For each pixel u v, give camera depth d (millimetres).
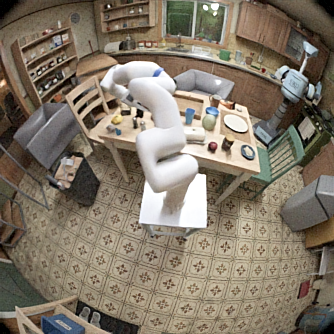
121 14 1412
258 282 914
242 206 1384
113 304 821
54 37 898
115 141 872
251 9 760
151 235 1147
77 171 1005
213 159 775
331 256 663
